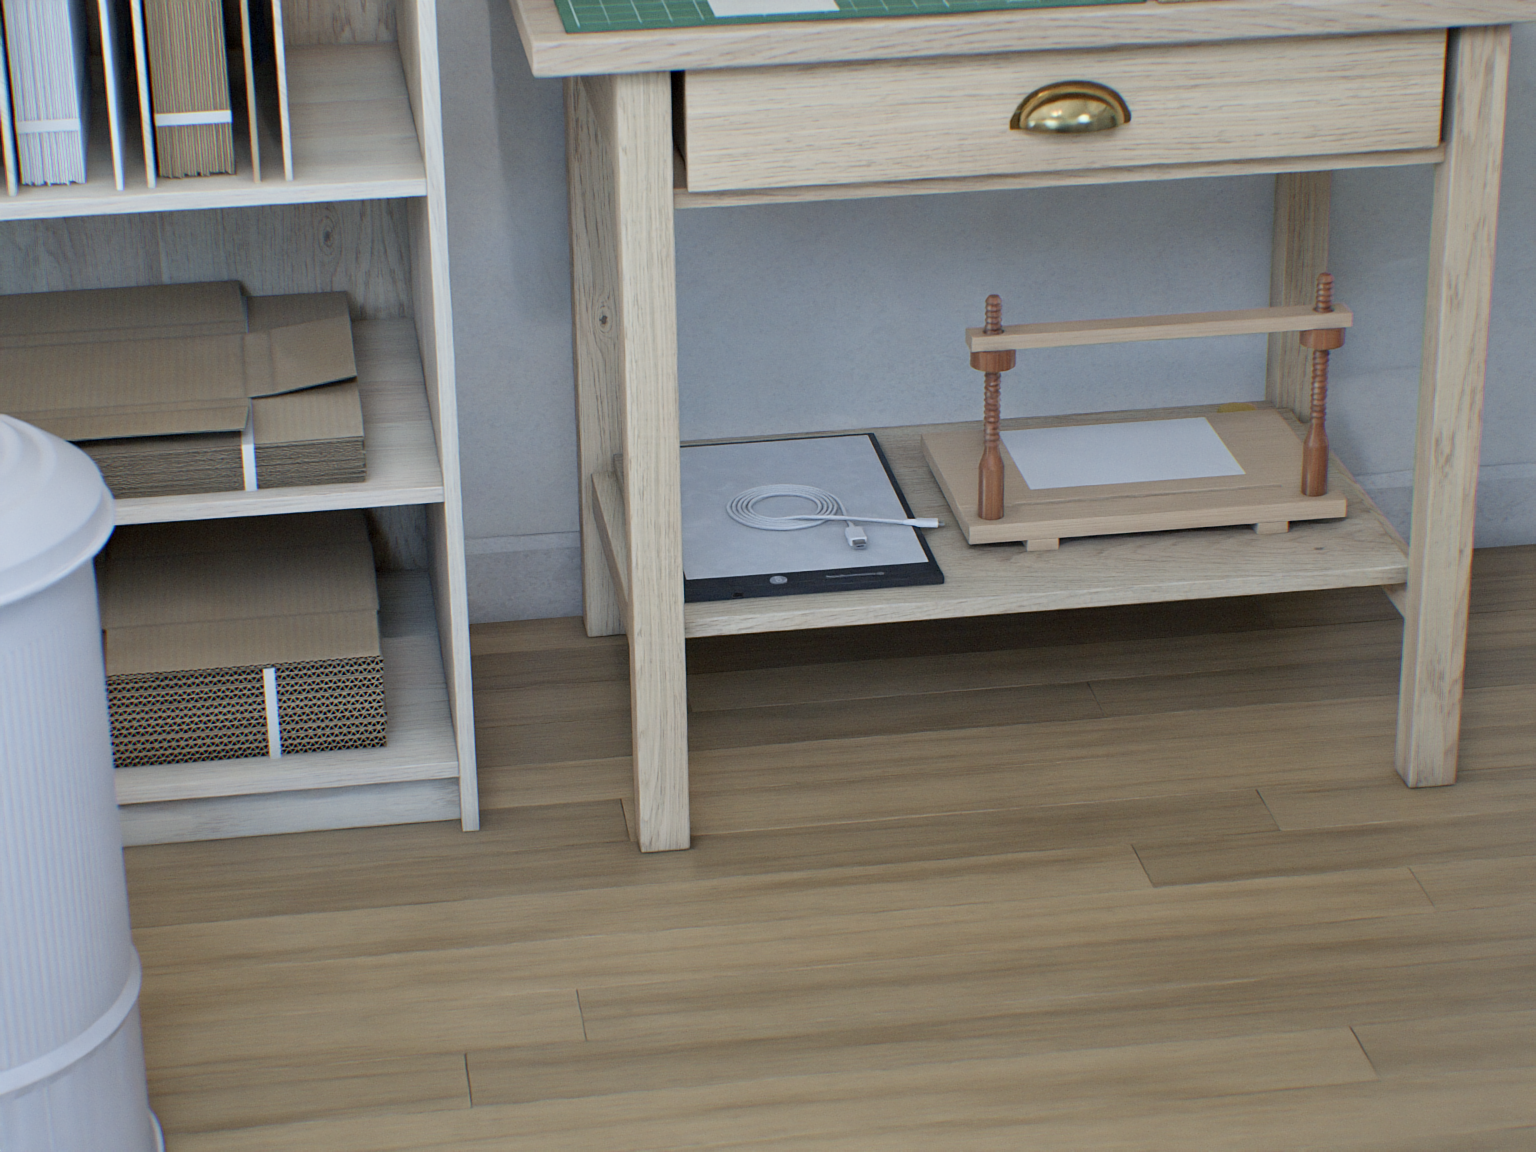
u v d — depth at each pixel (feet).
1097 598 10.485
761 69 9.468
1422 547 10.383
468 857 10.376
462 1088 9.224
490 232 11.361
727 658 11.598
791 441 11.504
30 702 7.988
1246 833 10.448
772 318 11.625
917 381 11.793
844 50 9.379
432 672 11.000
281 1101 9.180
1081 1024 9.472
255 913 10.089
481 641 11.746
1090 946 9.850
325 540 11.153
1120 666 11.500
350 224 11.225
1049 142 9.674
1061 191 11.597
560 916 10.047
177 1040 9.464
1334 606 11.905
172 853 10.425
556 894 10.165
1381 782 10.729
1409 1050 9.330
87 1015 8.398
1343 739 10.997
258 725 10.436
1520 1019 9.465
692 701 11.308
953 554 10.720
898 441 11.568
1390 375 12.046
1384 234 11.832
